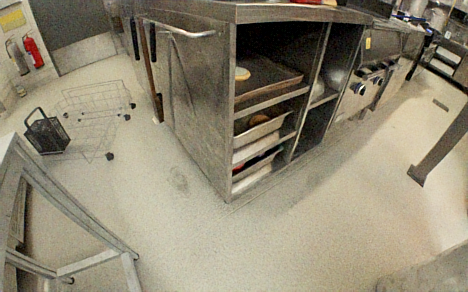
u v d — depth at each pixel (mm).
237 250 876
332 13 441
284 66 705
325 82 900
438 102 2119
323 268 805
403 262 776
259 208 1025
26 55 1850
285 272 803
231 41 370
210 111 598
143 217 973
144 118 1545
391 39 857
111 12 2070
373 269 776
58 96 1929
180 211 1006
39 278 684
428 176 1161
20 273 675
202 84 562
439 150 932
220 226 956
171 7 501
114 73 2240
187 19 460
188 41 513
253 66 726
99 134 1324
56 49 2118
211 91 534
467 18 2054
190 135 901
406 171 1196
